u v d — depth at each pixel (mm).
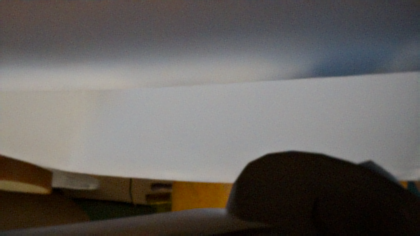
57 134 180
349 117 157
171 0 94
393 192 50
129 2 96
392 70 82
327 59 83
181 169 175
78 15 99
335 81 158
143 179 677
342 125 158
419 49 79
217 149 170
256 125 166
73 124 182
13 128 167
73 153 185
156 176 179
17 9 104
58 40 99
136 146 179
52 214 718
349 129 158
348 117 157
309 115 161
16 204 709
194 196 233
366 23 82
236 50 88
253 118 166
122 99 178
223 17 90
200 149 172
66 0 101
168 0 94
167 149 175
